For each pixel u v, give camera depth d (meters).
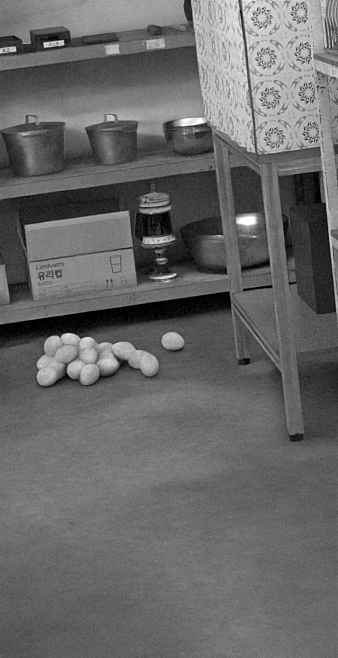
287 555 4.166
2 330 6.704
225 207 5.719
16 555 4.373
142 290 6.412
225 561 4.175
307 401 5.352
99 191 6.775
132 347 5.959
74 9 6.628
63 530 4.507
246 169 6.837
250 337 6.173
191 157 6.391
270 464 4.822
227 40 4.939
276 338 5.149
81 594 4.080
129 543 4.363
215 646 3.718
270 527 4.357
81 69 6.675
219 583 4.049
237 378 5.687
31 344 6.440
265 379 5.638
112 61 6.685
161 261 6.488
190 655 3.689
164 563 4.207
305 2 4.727
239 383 5.628
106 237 6.425
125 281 6.476
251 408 5.349
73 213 6.687
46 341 5.976
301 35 4.744
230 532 4.356
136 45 6.225
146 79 6.716
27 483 4.905
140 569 4.188
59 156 6.409
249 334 6.215
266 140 4.782
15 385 5.917
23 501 4.761
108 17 6.651
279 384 5.565
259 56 4.735
